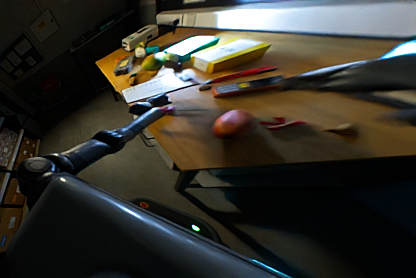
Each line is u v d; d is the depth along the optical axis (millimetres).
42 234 139
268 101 443
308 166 581
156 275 82
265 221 711
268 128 397
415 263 489
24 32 1995
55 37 2037
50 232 136
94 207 129
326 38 466
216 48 630
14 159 1761
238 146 413
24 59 2374
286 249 633
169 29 1116
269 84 452
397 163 472
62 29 1938
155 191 1061
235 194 826
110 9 1707
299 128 367
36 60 2374
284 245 642
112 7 1689
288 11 483
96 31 1834
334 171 636
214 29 829
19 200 1595
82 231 120
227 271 73
